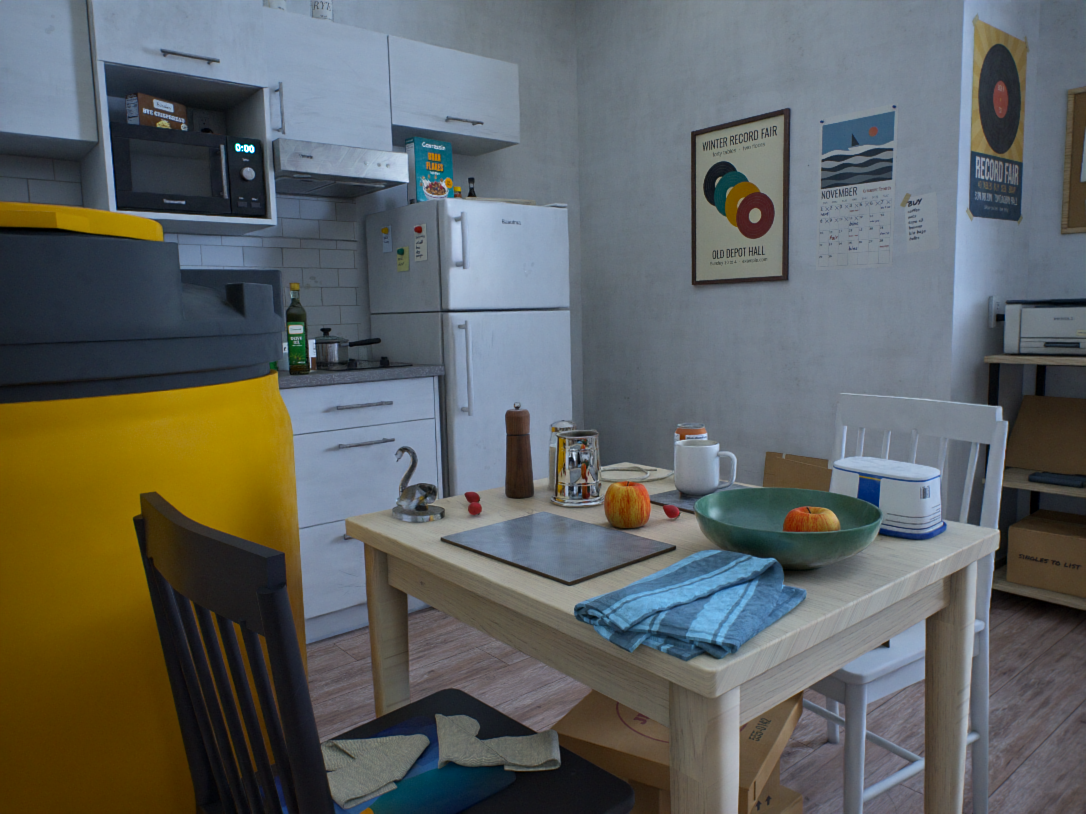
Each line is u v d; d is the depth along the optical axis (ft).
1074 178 9.415
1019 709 6.865
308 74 8.856
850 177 9.377
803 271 9.984
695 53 10.958
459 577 3.564
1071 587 8.604
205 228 8.725
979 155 8.739
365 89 9.309
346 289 10.465
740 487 4.895
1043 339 8.586
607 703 4.431
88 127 7.522
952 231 8.554
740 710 2.804
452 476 9.362
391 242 9.953
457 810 3.273
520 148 12.183
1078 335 8.340
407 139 9.796
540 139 12.422
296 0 9.792
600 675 3.075
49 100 7.305
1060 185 9.564
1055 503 9.926
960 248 8.623
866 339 9.423
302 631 5.287
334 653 8.357
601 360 12.989
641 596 2.817
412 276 9.644
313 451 8.288
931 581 3.440
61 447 3.662
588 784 3.447
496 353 9.570
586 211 12.935
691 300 11.418
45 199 8.227
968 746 6.312
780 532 3.157
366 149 8.987
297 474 8.194
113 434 3.821
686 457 4.602
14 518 3.542
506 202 10.430
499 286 9.526
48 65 7.280
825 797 5.703
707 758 2.615
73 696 3.733
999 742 6.359
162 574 2.898
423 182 9.835
